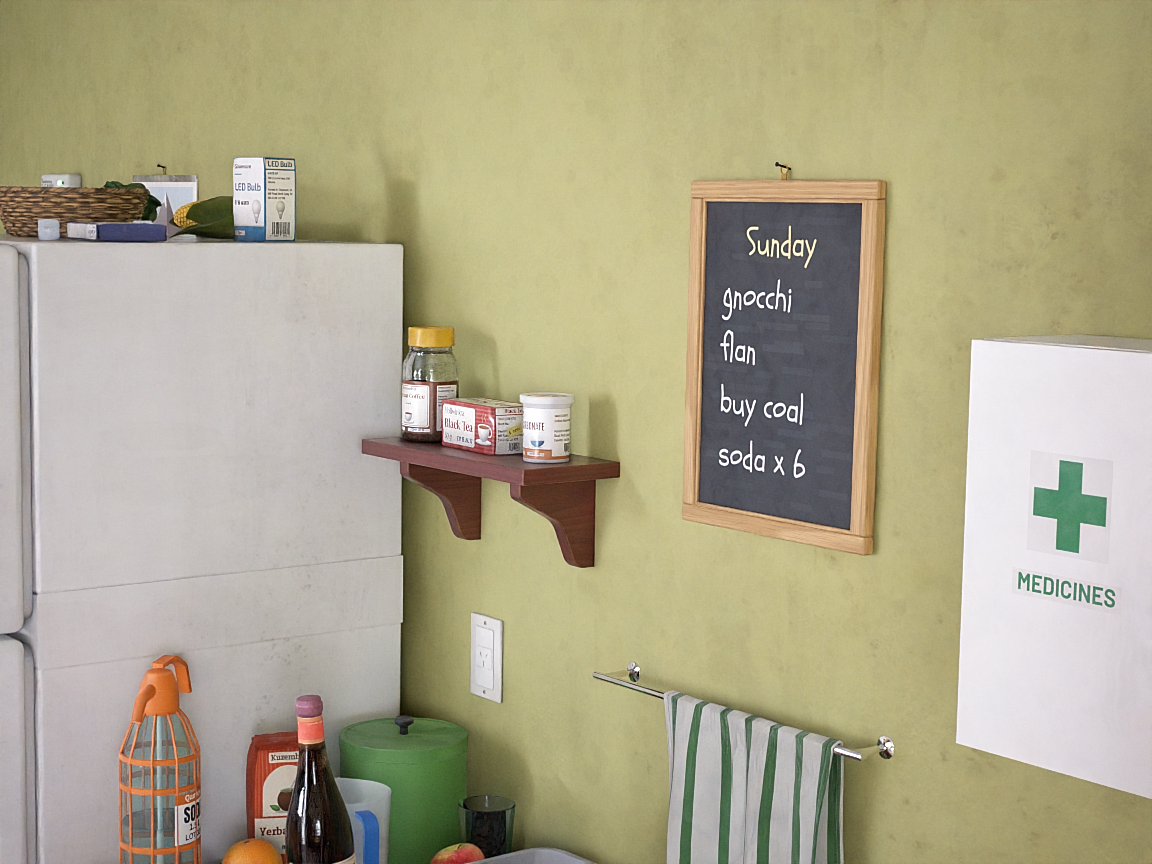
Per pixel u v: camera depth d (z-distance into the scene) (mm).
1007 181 2016
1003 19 2008
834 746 2176
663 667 2484
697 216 2361
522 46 2642
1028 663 1827
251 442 2701
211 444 2665
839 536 2202
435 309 2838
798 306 2244
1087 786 1979
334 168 3032
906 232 2127
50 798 2576
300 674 2783
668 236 2431
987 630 1863
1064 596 1790
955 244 2074
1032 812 2035
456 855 2534
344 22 2986
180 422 2635
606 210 2523
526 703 2717
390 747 2651
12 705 2533
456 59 2763
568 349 2600
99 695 2603
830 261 2201
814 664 2273
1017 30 1995
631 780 2547
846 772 2242
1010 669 1844
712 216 2350
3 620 2514
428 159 2831
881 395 2168
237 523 2700
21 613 2530
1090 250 1940
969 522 1873
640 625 2515
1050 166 1972
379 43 2914
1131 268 1904
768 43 2276
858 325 2168
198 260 2627
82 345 2541
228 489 2687
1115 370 1733
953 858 2123
